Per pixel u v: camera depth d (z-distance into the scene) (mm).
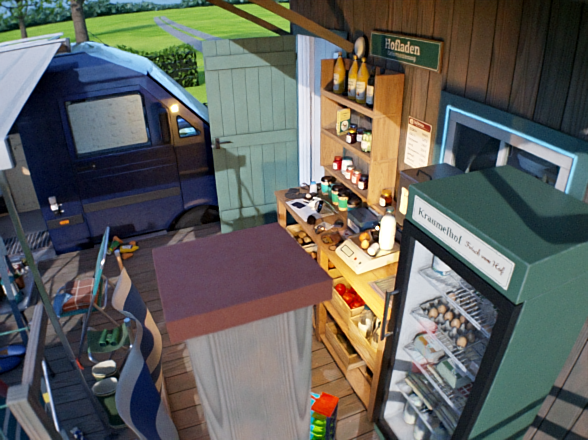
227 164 4106
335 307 2749
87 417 2479
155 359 1946
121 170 4101
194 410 2562
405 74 2417
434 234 1496
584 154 1434
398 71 2476
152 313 3390
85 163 3945
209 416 872
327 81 3033
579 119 1436
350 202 2829
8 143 1438
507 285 1194
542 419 1854
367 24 2661
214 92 3738
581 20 1314
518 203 1431
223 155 4051
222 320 719
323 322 3000
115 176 4105
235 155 4085
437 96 2200
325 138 3248
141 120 4042
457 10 1899
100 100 3810
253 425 944
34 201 5239
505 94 1760
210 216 4729
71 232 4180
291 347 863
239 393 871
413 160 2524
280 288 755
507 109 1772
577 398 1636
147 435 1431
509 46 1669
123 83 3803
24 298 2478
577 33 1346
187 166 4353
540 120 1614
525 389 1556
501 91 1778
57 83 3579
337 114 2997
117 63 3761
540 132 1611
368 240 2442
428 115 2308
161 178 4304
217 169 4102
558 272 1196
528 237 1229
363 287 2236
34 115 3575
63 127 3730
